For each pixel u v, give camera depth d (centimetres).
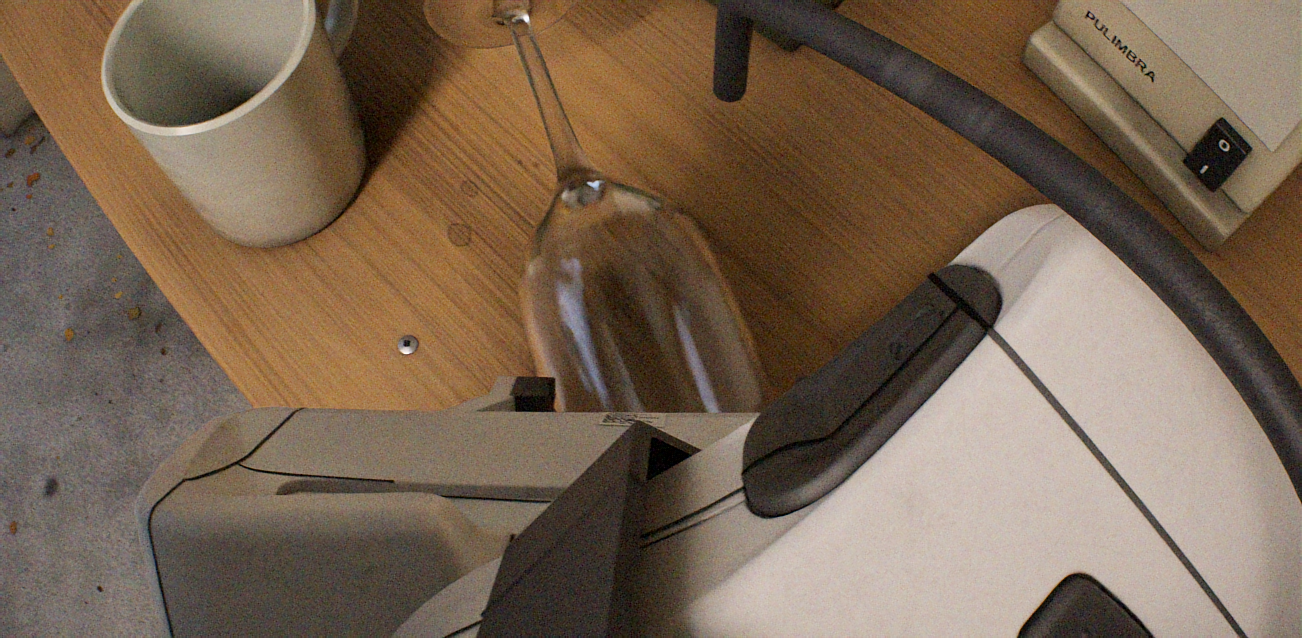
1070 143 42.2
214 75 40.1
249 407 131.3
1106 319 8.9
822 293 39.6
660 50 44.1
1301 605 9.7
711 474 10.8
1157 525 9.1
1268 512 9.4
